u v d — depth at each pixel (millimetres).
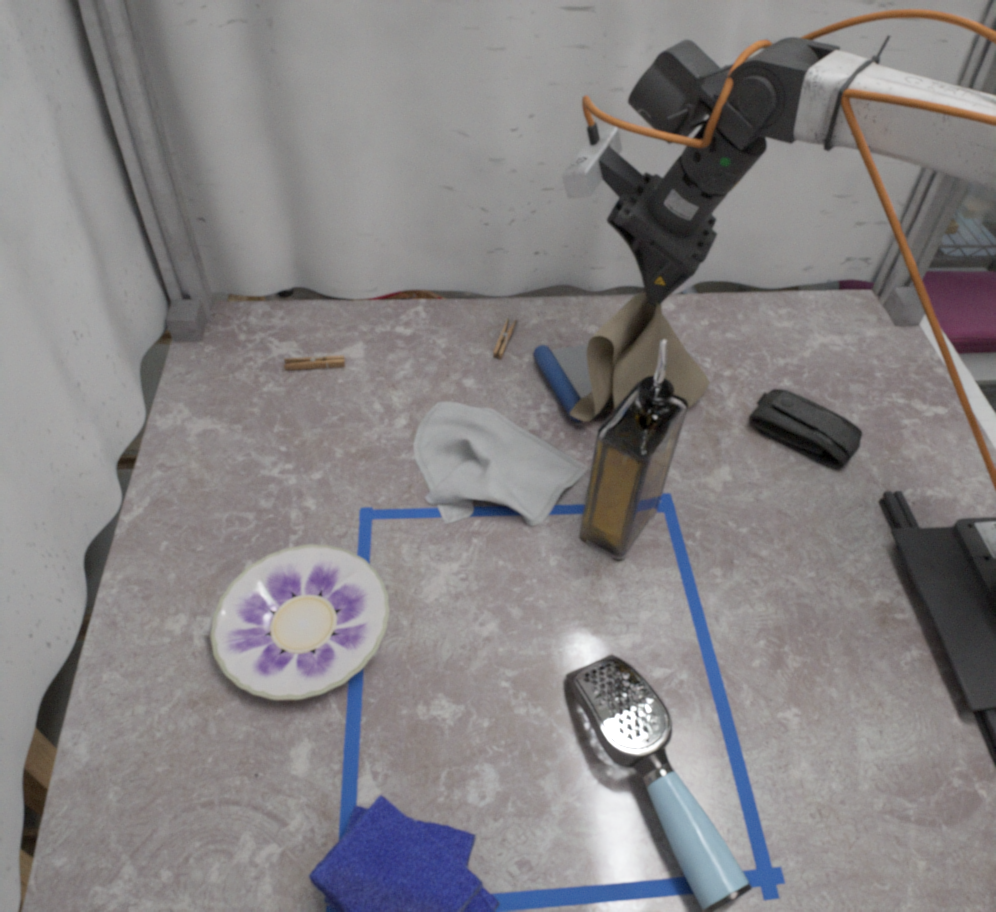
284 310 1064
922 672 758
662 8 858
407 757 686
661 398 708
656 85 692
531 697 725
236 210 985
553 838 649
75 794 651
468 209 1010
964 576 800
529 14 846
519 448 919
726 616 789
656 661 754
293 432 923
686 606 794
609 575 813
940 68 924
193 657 737
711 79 676
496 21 841
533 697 725
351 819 625
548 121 941
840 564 835
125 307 942
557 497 864
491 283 1089
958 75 926
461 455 905
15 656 661
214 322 1042
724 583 813
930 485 911
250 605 759
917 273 624
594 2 847
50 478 737
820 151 987
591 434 941
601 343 875
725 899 588
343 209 988
